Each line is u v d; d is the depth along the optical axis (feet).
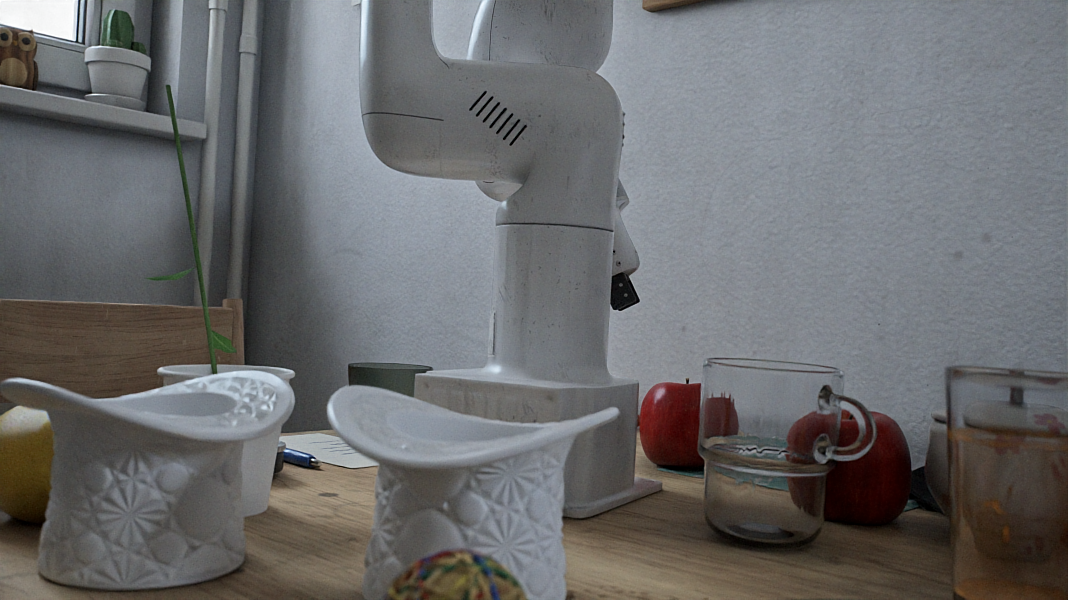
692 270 3.251
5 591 1.218
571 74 2.021
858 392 2.835
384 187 4.418
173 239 4.872
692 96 3.284
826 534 1.797
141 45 4.669
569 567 1.473
